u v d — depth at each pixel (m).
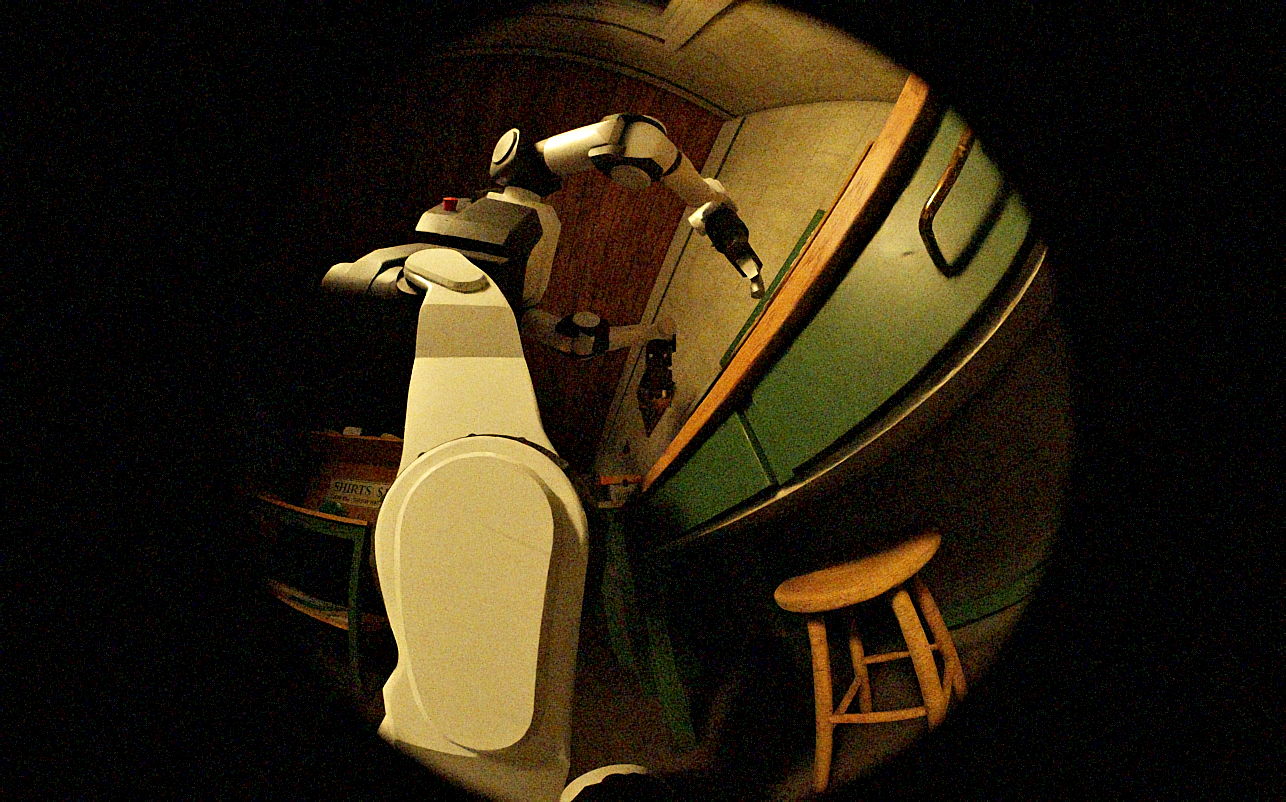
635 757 0.260
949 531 0.304
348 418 2.162
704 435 0.353
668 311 1.855
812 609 0.224
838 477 0.283
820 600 0.219
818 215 0.621
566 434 3.821
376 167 0.594
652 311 2.160
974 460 0.280
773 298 0.712
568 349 0.653
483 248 0.320
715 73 0.542
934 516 0.349
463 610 0.060
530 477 0.110
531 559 0.086
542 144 0.295
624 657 0.932
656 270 2.037
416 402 0.139
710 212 0.457
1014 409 0.194
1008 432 0.206
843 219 0.134
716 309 1.275
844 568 0.277
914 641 0.127
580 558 0.103
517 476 0.107
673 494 0.431
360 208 0.740
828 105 0.422
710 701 0.486
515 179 0.342
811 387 0.197
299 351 1.134
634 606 0.839
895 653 0.202
